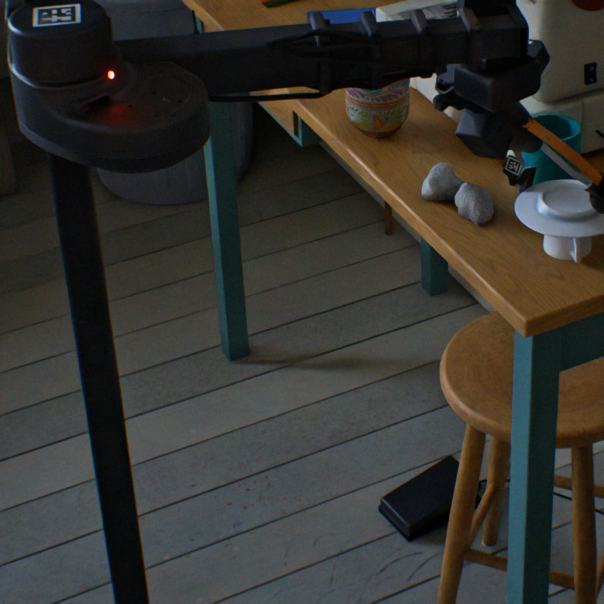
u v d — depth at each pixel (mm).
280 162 3469
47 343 2898
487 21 1475
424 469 2585
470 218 1831
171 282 3066
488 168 1945
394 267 3102
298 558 2411
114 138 1290
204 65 1412
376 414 2709
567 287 1719
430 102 2099
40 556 2422
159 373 2817
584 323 1771
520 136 1635
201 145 1337
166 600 2338
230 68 1419
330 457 2614
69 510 2509
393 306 2988
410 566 2393
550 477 1851
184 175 3270
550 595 2342
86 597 2346
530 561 1906
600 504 2507
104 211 3299
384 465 2595
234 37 1432
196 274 3089
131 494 1706
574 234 1709
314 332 2919
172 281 3069
